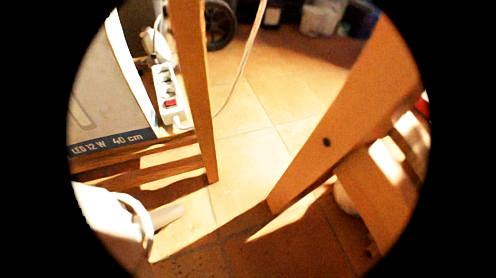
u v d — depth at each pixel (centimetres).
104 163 31.7
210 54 98.2
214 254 39.3
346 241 43.7
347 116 16.2
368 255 40.4
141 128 29.5
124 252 13.4
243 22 139.4
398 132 16.4
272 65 97.3
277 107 75.1
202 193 48.5
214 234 42.3
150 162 52.4
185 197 47.2
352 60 118.8
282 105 76.3
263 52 106.4
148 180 37.8
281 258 40.2
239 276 36.8
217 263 38.1
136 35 45.5
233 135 62.8
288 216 47.1
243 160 56.7
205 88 22.1
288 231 44.6
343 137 17.3
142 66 48.8
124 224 15.8
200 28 15.8
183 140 36.3
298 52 113.0
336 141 18.4
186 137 36.8
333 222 47.0
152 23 44.7
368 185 16.7
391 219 14.3
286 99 79.3
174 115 34.6
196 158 39.5
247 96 77.5
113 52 17.8
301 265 39.4
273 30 134.5
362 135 15.0
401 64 10.0
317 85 90.0
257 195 50.0
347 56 122.0
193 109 24.2
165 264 36.3
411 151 15.2
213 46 97.1
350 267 39.3
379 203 15.6
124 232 14.2
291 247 42.0
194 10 14.3
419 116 18.8
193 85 21.0
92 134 26.1
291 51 112.5
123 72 20.4
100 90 20.8
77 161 29.0
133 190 46.2
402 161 64.1
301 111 75.2
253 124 67.3
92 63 17.5
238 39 115.2
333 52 122.3
